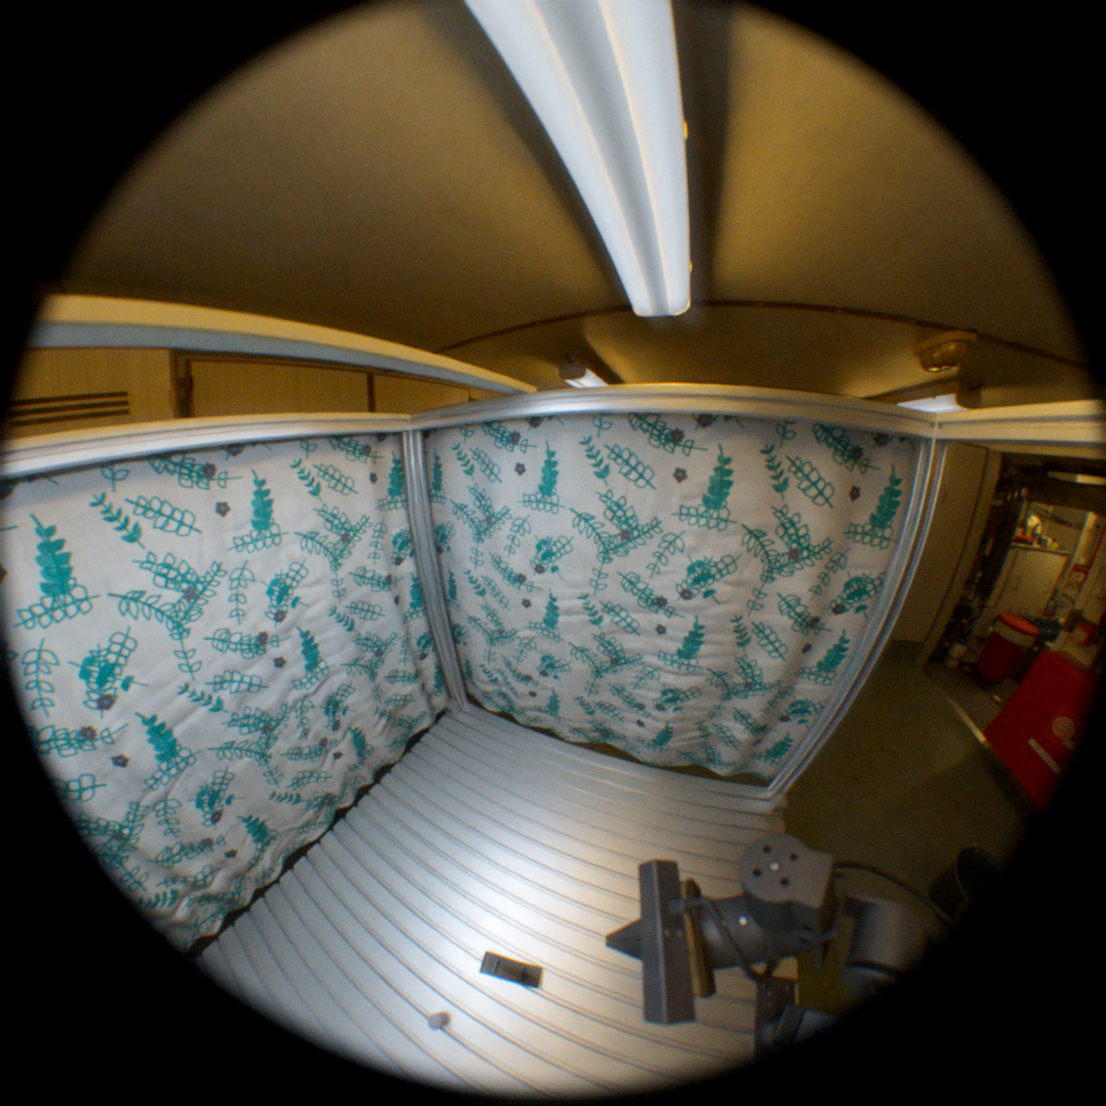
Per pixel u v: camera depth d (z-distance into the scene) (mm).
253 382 555
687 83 113
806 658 452
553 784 631
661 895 134
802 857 109
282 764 373
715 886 337
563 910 332
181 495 248
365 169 208
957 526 1100
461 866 415
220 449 296
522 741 770
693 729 595
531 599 681
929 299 297
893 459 298
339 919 244
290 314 524
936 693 1100
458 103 145
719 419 410
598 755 717
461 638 853
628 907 329
